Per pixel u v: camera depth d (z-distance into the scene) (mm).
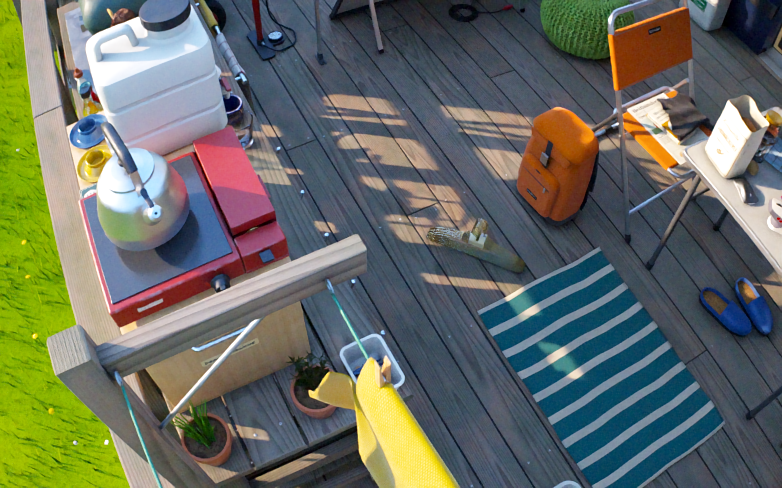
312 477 2067
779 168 2094
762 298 2540
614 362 2466
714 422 2328
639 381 2425
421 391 2398
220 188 1205
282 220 1775
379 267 2669
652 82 3323
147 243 1097
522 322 2551
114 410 714
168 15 1164
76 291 1435
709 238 2793
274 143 3002
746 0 3397
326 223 2778
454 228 2778
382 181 2898
